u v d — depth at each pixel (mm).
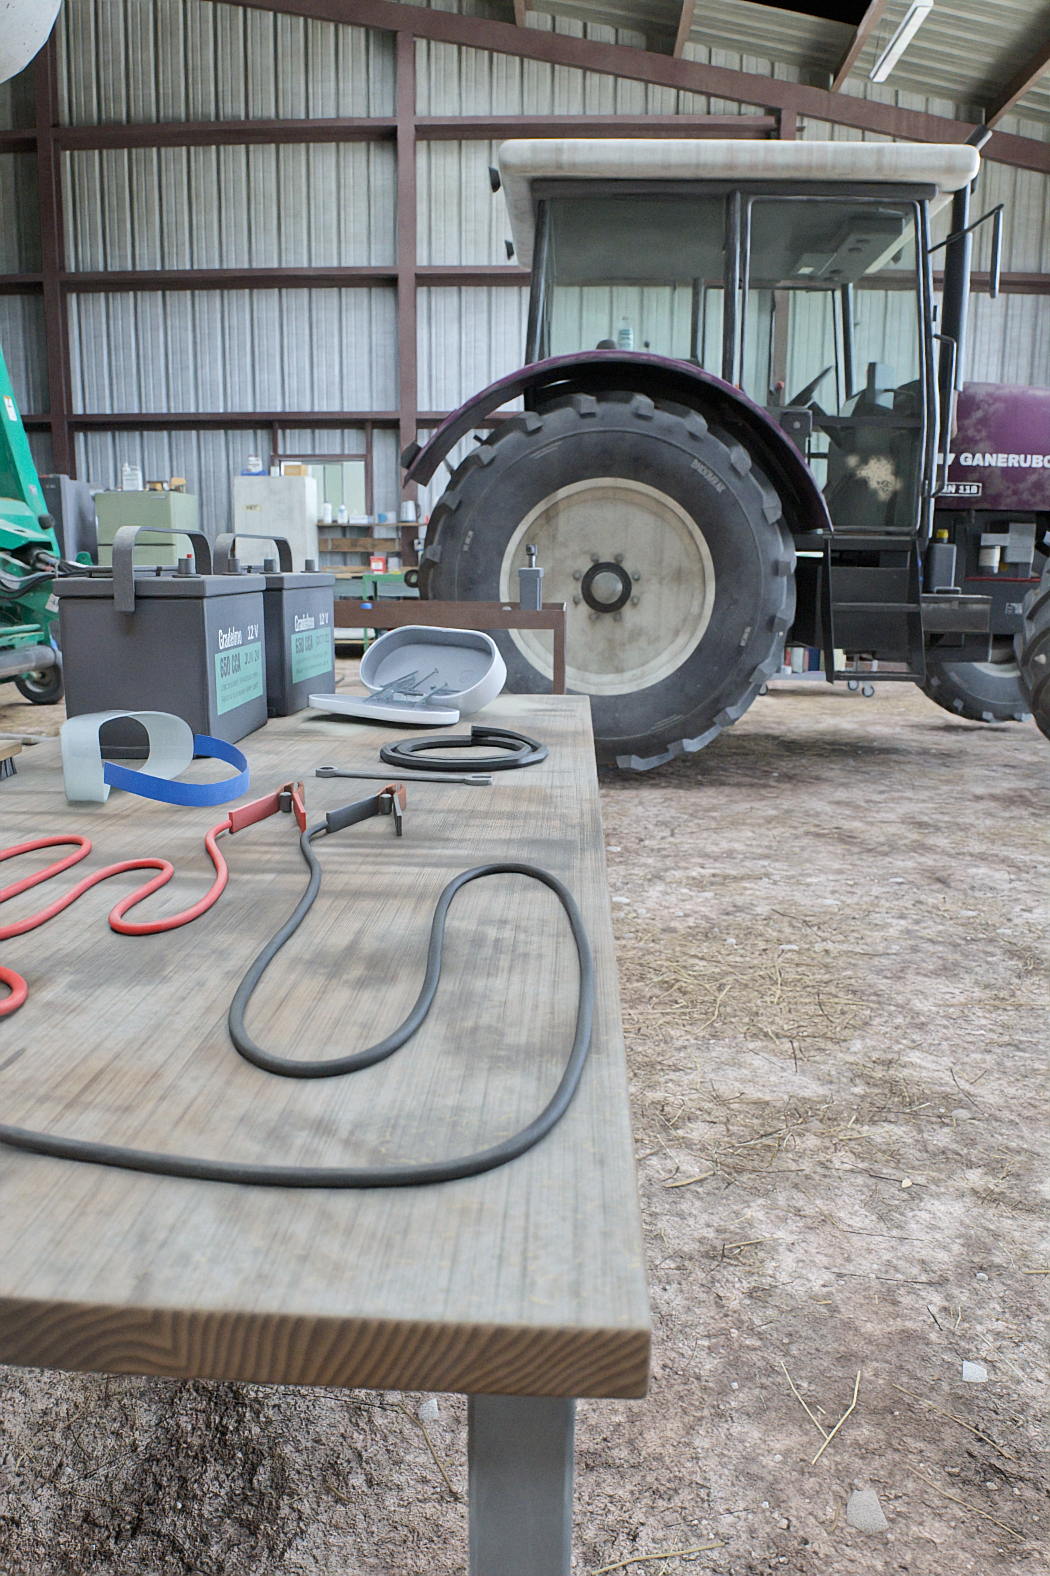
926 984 2491
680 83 9717
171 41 9983
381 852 802
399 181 10001
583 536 4514
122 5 9948
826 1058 2113
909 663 6436
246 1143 398
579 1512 1075
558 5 9612
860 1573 1001
